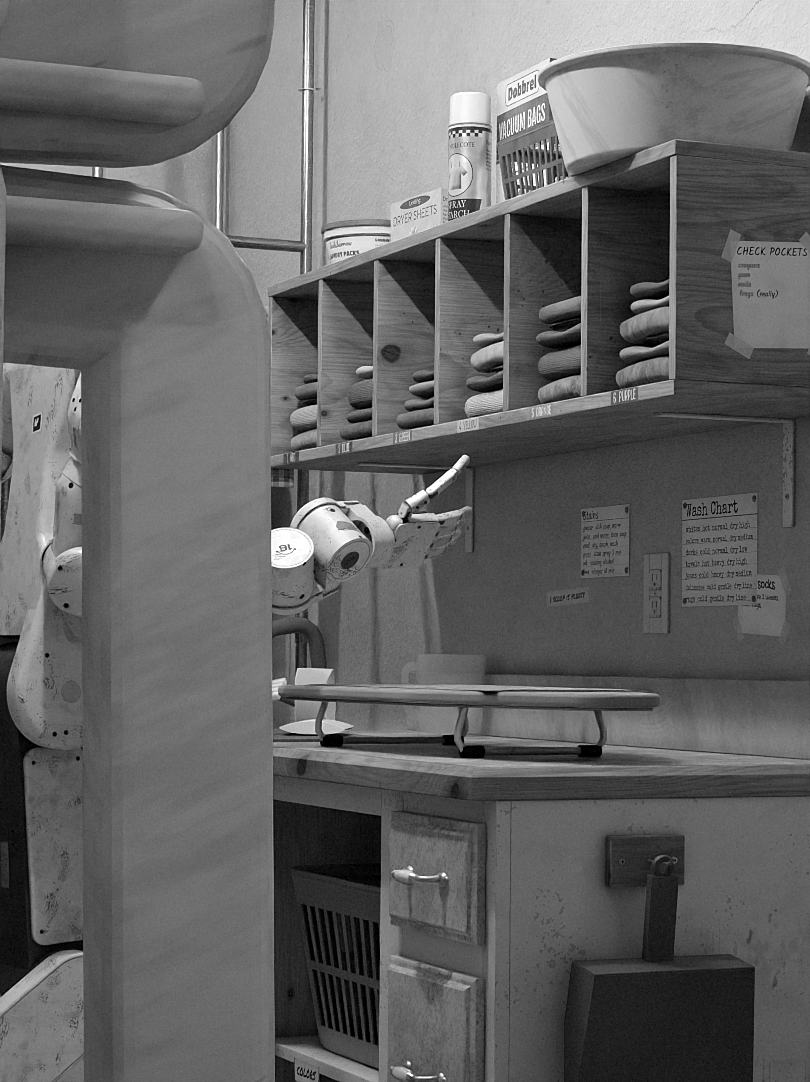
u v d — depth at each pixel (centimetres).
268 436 51.4
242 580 50.8
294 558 346.1
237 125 535.3
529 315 349.5
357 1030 346.4
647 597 368.6
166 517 50.2
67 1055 346.2
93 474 50.1
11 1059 341.4
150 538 50.0
